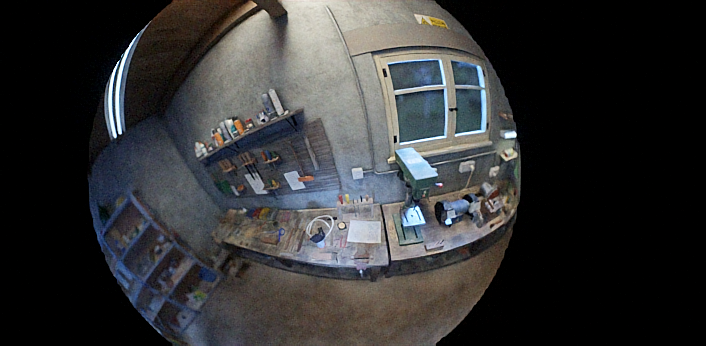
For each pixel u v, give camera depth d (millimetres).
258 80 803
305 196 1369
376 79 618
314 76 712
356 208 1222
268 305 1235
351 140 900
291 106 871
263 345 702
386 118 751
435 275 791
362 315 847
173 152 1581
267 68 738
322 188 1201
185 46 534
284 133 981
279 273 1660
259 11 466
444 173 773
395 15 312
